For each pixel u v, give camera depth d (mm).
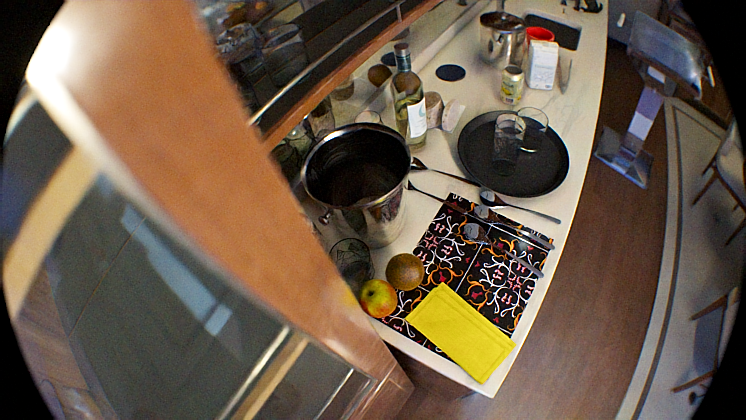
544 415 1192
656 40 1242
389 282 641
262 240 167
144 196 103
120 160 87
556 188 726
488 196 766
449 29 1115
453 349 599
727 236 1323
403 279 616
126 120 83
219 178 129
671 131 1873
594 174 1802
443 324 634
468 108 939
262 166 147
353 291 705
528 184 766
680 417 912
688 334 1144
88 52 60
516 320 612
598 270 1496
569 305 1442
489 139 858
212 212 132
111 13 60
